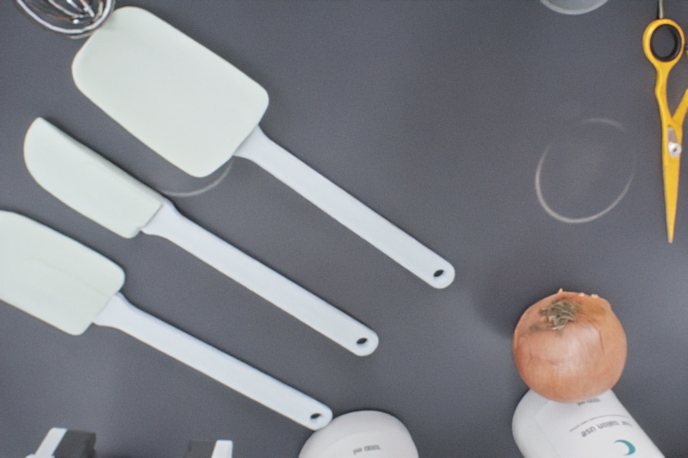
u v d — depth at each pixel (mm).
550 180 508
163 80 389
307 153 444
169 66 387
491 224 507
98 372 456
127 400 470
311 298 475
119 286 430
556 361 489
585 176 516
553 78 478
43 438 461
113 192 403
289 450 527
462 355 544
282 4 406
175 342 456
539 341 496
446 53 448
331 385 516
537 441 548
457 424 569
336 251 477
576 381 489
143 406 475
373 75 439
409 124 458
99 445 476
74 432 274
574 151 505
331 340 502
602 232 541
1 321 424
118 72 379
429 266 496
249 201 444
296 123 435
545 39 466
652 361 611
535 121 486
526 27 458
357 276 489
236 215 445
